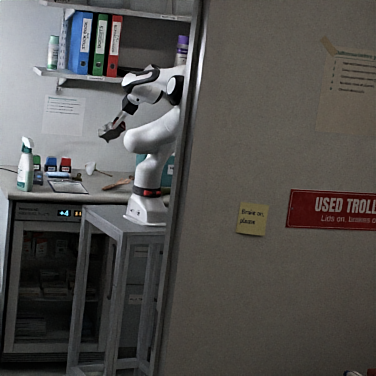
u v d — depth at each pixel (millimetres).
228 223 2220
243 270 2263
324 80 2210
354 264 2359
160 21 4727
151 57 4758
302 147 2234
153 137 3752
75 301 4085
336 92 2226
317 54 2189
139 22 4695
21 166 4137
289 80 2182
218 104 2140
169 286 2241
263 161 2210
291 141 2221
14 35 4515
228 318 2282
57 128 4690
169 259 2237
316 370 2399
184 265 2201
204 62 2096
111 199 4238
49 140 4694
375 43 2230
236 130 2170
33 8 4513
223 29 2092
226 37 2108
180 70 3689
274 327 2329
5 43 4511
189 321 2250
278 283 2302
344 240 2333
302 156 2240
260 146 2199
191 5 4758
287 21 2145
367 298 2396
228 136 2167
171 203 2257
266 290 2296
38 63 4584
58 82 4636
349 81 2230
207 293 2247
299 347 2366
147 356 4594
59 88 4634
